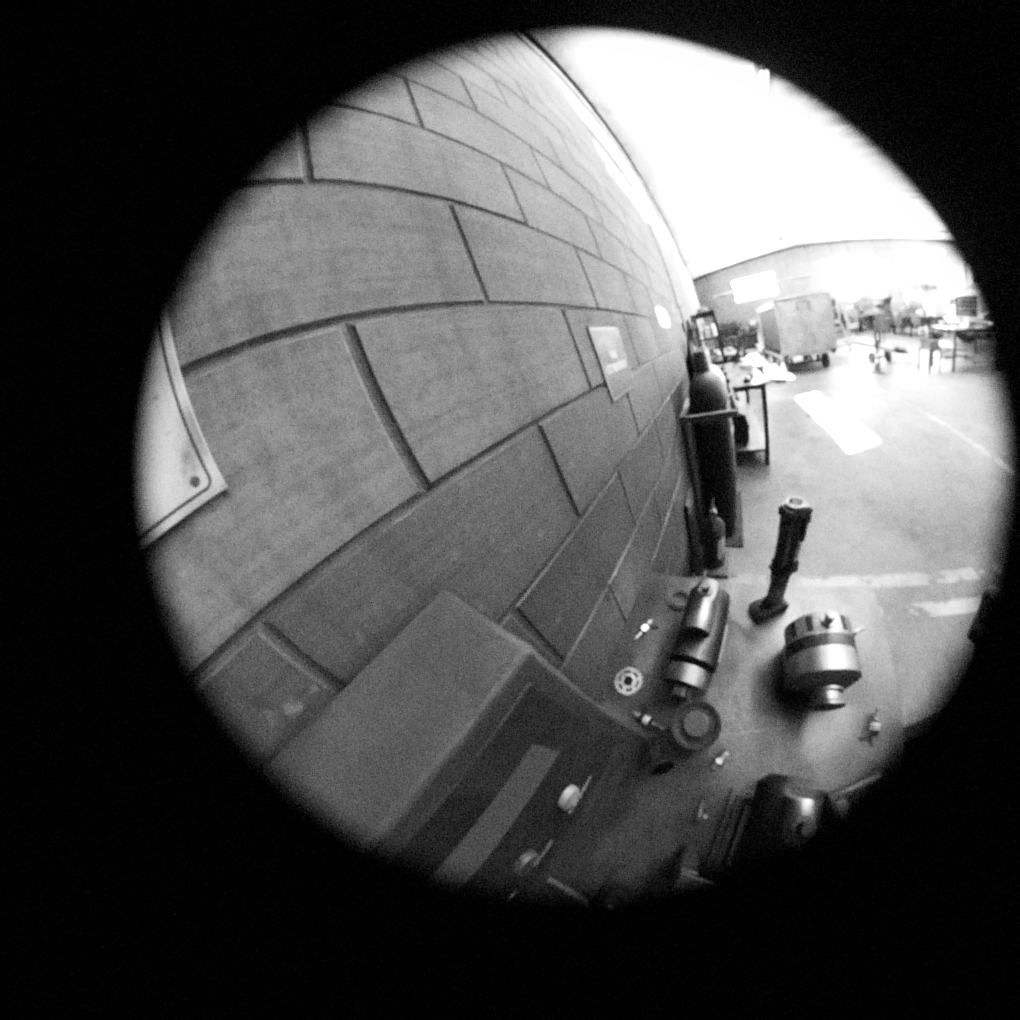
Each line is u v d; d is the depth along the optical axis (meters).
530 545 0.342
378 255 0.169
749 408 3.117
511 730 0.100
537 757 0.109
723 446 1.294
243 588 0.083
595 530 0.488
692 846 0.115
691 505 1.322
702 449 1.391
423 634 0.153
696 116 1.314
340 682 0.125
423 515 0.223
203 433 0.068
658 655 0.481
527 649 0.125
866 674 0.211
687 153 2.086
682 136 1.711
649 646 0.511
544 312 0.398
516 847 0.069
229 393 0.083
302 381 0.132
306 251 0.110
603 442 0.538
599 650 0.474
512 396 0.332
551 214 0.436
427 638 0.148
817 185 2.460
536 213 0.390
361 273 0.159
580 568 0.437
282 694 0.081
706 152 2.034
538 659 0.129
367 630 0.158
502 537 0.303
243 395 0.093
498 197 0.300
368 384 0.184
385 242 0.172
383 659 0.133
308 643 0.114
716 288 10.440
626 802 0.217
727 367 2.952
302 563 0.126
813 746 0.173
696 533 1.468
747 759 0.214
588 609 0.450
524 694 0.113
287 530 0.120
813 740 0.182
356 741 0.071
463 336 0.267
